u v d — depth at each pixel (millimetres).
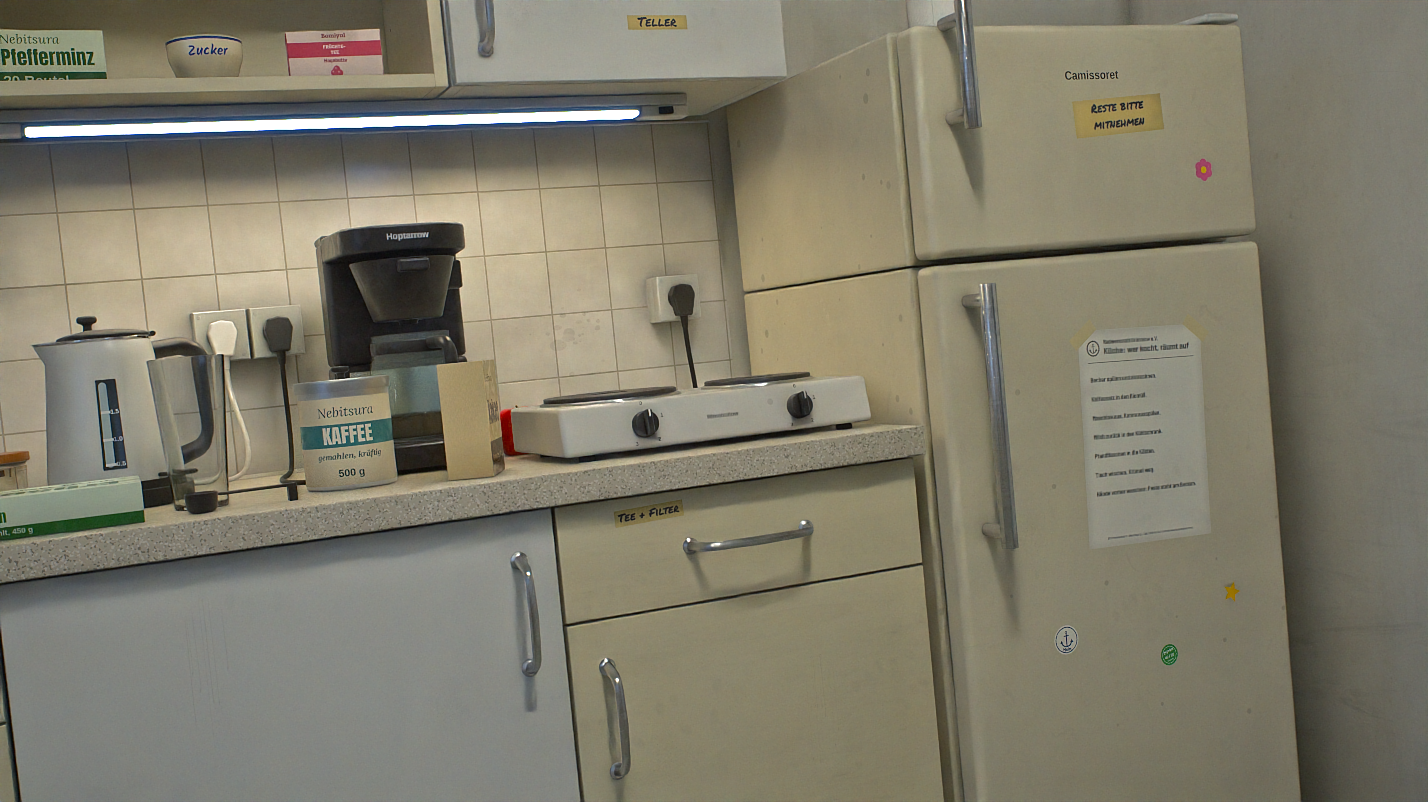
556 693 1752
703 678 1827
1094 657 2006
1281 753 2140
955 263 2019
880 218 2013
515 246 2318
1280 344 2542
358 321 2079
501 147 2308
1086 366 1997
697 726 1824
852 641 1911
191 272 2126
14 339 2035
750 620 1853
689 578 1819
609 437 1860
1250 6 2523
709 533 1830
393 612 1674
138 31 2086
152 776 1573
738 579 1846
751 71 2135
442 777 1698
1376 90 2303
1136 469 2031
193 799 1590
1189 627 2071
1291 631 2591
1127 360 2024
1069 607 1989
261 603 1617
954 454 1917
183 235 2122
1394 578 2372
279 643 1625
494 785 1722
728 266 2474
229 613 1603
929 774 1958
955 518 1923
